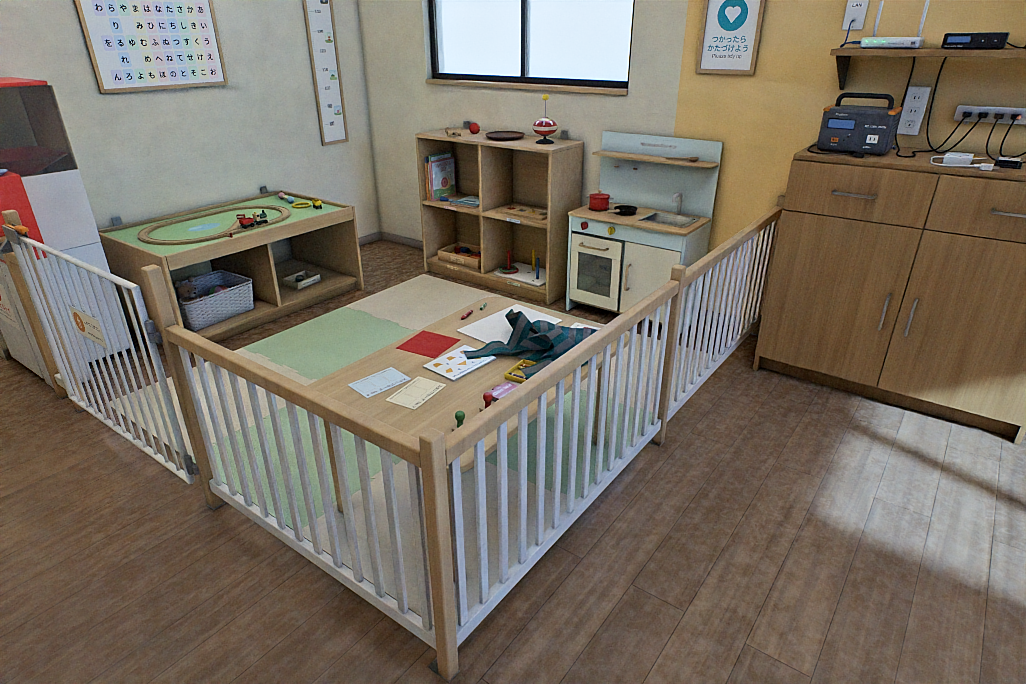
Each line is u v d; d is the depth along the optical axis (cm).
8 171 236.1
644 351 189.7
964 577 170.0
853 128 227.0
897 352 233.4
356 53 388.8
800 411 242.8
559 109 325.1
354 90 394.7
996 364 216.3
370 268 389.9
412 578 169.8
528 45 330.3
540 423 148.5
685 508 194.5
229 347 294.6
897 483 204.6
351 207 335.3
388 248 424.9
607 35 303.4
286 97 359.3
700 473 209.6
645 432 209.9
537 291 338.1
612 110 308.1
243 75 336.3
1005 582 168.5
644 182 309.0
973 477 207.2
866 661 147.8
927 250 216.1
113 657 150.2
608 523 188.8
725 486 203.6
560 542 182.0
